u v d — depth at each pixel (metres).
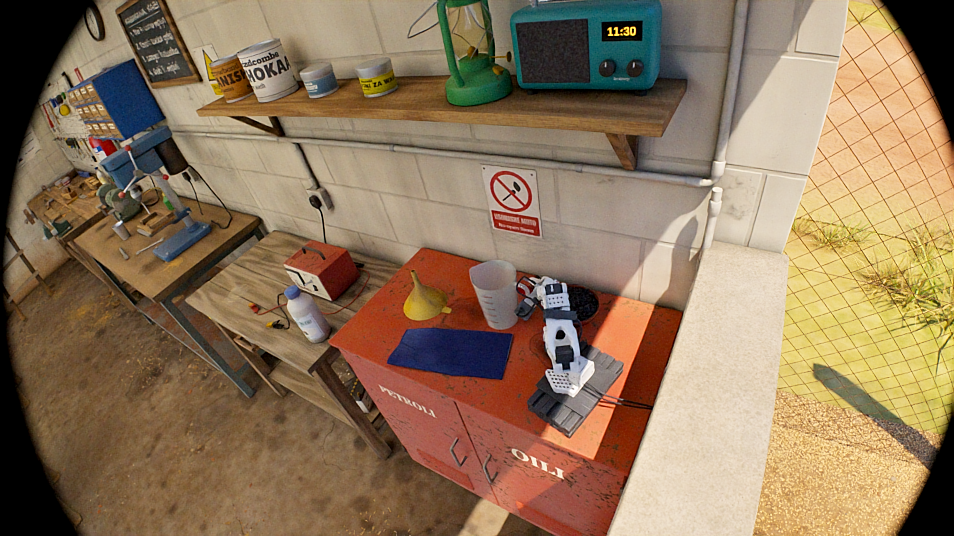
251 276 1.850
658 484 0.583
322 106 1.015
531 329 1.168
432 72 1.037
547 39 0.709
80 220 2.752
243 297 1.744
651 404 0.941
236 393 2.393
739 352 0.719
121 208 2.395
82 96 1.834
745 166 0.804
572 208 1.099
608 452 0.878
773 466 1.605
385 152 1.327
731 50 0.670
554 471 1.062
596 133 0.927
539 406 0.943
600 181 1.003
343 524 1.739
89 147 3.060
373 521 1.732
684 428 0.638
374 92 0.978
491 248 1.374
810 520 1.419
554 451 0.975
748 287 0.824
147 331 2.994
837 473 1.517
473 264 1.425
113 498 1.949
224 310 1.699
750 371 0.687
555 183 1.074
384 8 0.976
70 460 2.167
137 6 1.466
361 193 1.544
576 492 1.087
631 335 1.094
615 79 0.706
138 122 1.882
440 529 1.669
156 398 2.461
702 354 0.731
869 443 1.565
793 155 0.740
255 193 2.007
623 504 0.573
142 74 1.832
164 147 1.865
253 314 1.645
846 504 1.420
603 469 0.907
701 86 0.751
